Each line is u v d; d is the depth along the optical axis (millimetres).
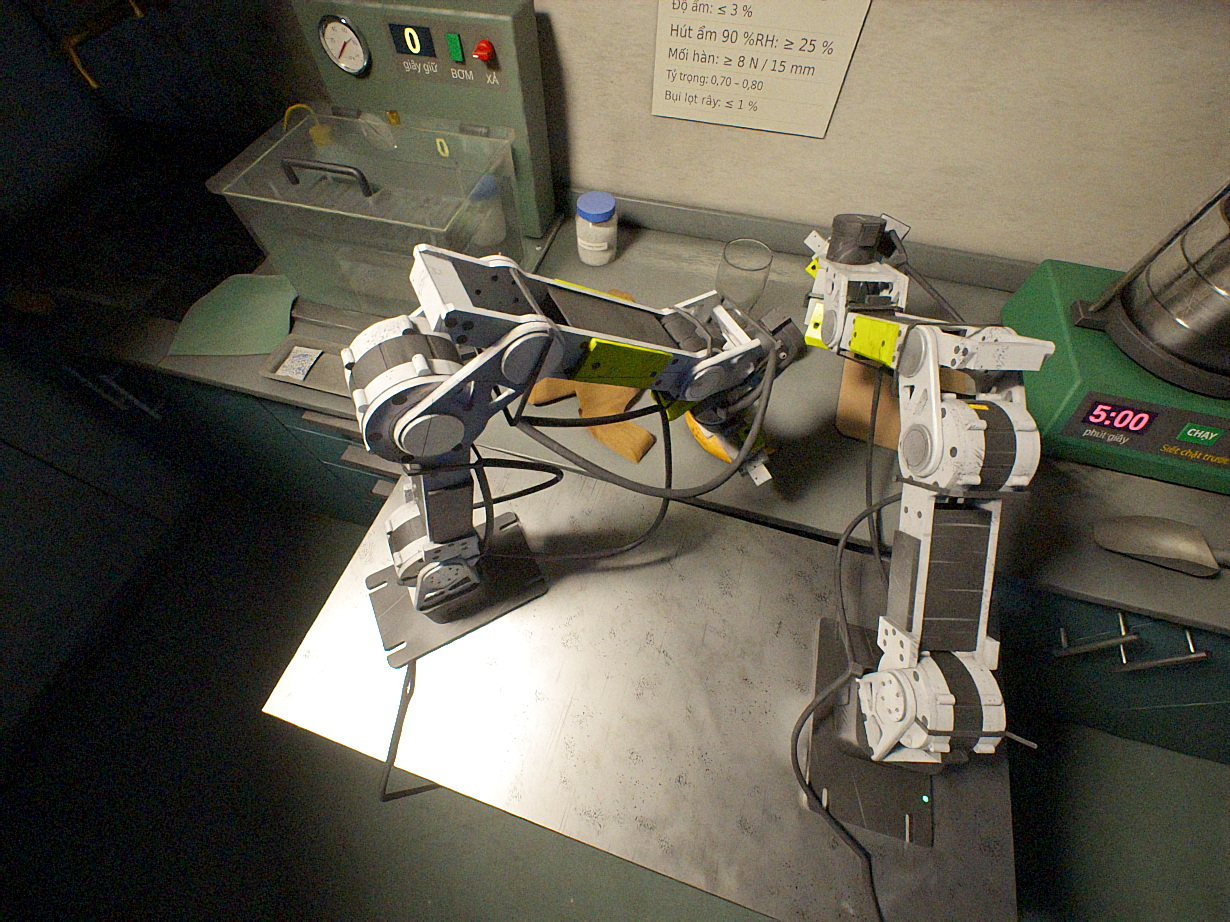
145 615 1511
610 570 654
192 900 1169
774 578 647
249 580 1566
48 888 1178
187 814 1255
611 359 354
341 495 1331
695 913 1155
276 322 900
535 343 299
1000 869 493
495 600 625
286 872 1196
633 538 676
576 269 983
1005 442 374
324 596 1539
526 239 1013
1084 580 661
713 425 565
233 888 1180
